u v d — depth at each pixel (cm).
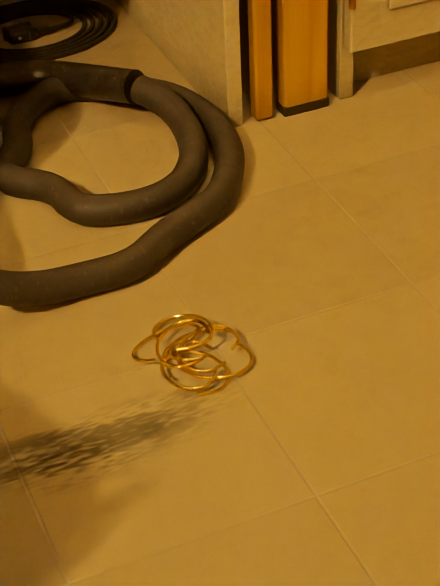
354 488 99.1
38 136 143.4
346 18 139.9
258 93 141.4
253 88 141.4
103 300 119.3
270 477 100.4
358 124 142.4
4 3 171.4
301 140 140.3
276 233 126.6
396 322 114.8
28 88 149.2
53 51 158.7
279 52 140.6
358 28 139.9
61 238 127.5
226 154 132.6
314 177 134.3
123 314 117.5
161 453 103.1
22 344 114.7
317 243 124.9
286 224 127.7
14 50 159.2
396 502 97.8
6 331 116.3
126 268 118.7
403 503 97.7
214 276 121.4
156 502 98.9
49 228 129.0
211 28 139.2
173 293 119.6
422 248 123.5
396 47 149.8
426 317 115.2
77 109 147.9
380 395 107.3
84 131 143.9
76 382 110.3
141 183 134.8
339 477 100.1
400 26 142.0
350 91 146.8
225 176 129.4
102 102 148.9
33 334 115.8
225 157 132.2
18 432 105.7
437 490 98.6
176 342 112.3
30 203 132.8
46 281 115.4
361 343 112.7
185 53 149.7
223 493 99.3
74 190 128.5
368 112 144.4
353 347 112.4
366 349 112.1
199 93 148.9
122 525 97.2
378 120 142.9
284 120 143.8
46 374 111.3
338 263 122.2
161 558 94.4
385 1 139.4
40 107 145.1
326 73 143.3
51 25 165.5
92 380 110.4
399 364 110.3
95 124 145.0
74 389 109.6
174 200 128.8
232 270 122.1
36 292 114.6
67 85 146.8
